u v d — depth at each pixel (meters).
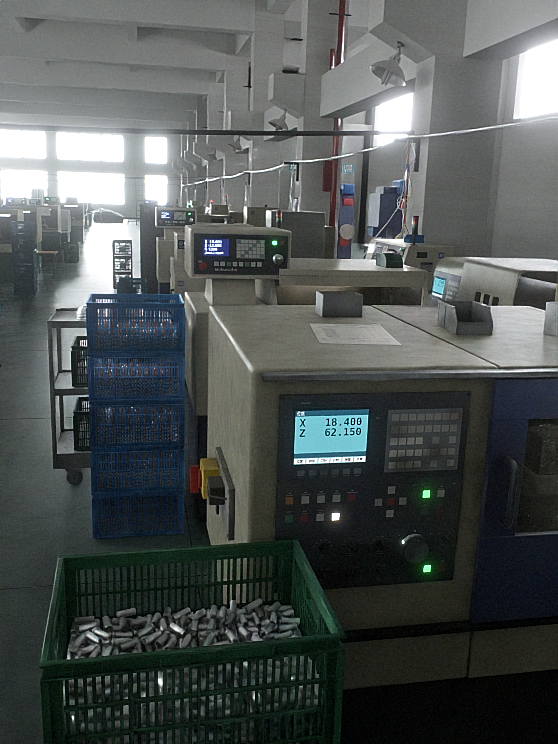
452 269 4.507
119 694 1.130
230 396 1.884
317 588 1.325
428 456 1.645
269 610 1.470
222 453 2.065
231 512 1.827
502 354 1.768
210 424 2.415
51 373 4.289
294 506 1.609
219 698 1.213
